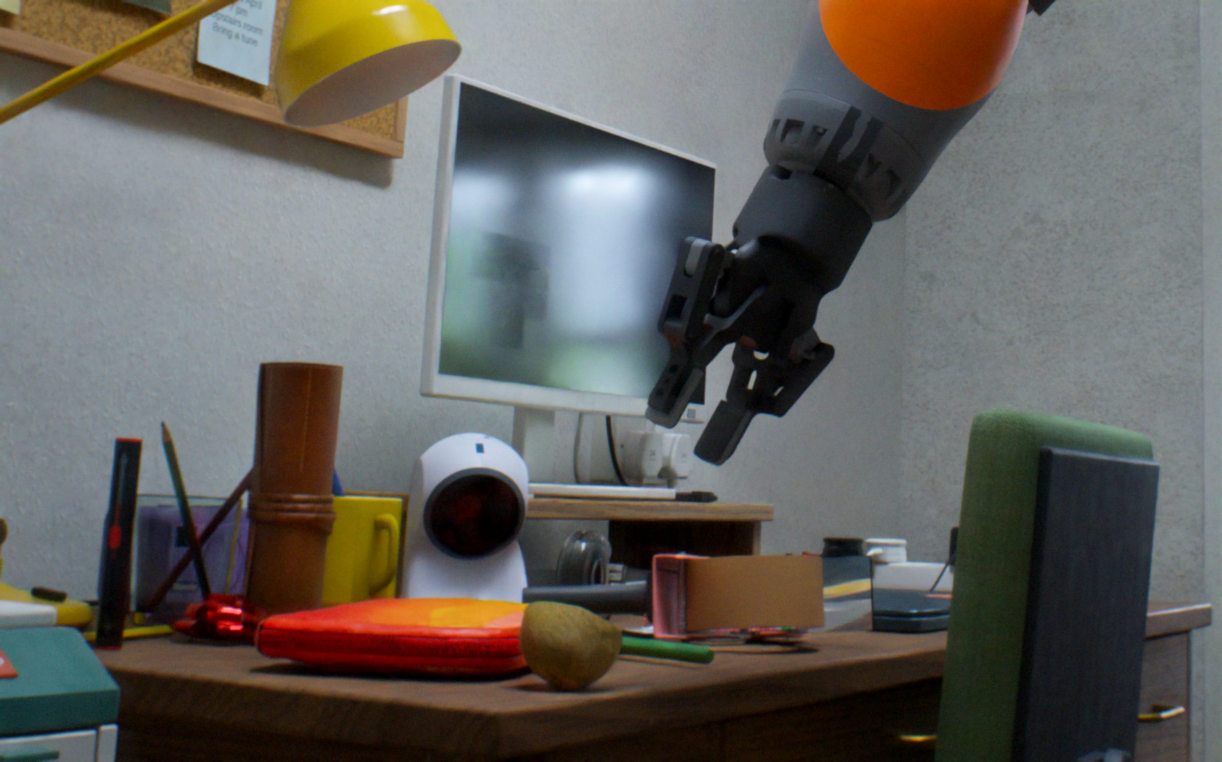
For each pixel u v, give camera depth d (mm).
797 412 2641
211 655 1126
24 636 936
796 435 2633
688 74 2436
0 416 1430
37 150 1484
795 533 2607
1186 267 2810
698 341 1077
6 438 1433
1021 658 1271
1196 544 2708
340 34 1277
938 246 2998
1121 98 2917
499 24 2068
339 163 1812
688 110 2429
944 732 1257
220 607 1199
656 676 1123
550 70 2151
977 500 1284
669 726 1070
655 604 1327
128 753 1103
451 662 1041
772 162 1157
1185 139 2856
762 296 1094
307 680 1016
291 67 1287
